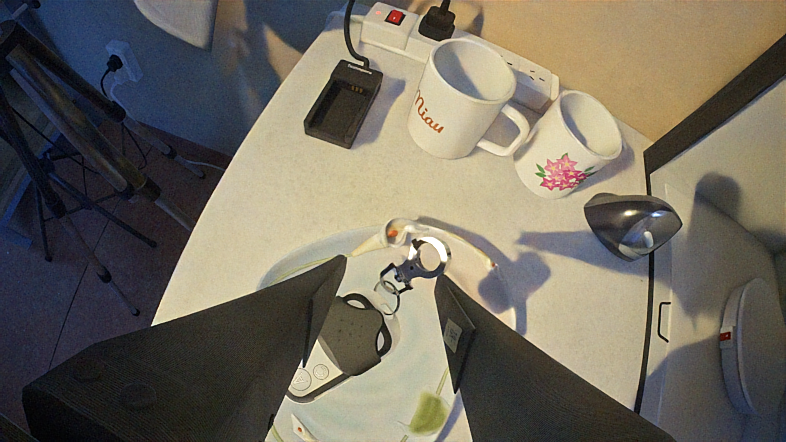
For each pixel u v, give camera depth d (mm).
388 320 144
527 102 405
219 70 644
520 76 387
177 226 970
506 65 297
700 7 259
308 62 370
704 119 322
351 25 409
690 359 322
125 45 599
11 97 705
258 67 612
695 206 424
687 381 309
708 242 405
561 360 302
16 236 707
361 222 312
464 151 345
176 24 285
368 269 289
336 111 335
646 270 366
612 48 370
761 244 465
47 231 824
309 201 309
